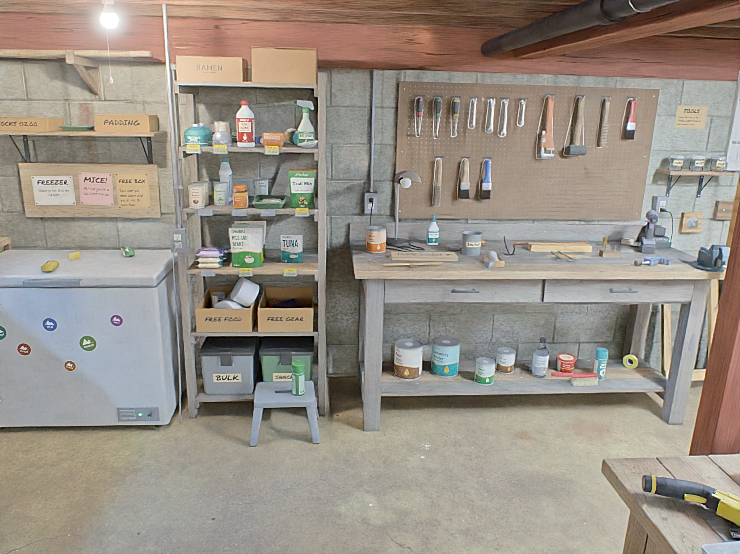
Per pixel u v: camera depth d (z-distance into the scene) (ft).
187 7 9.782
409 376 10.824
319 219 9.657
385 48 10.473
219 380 10.450
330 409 10.935
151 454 9.398
